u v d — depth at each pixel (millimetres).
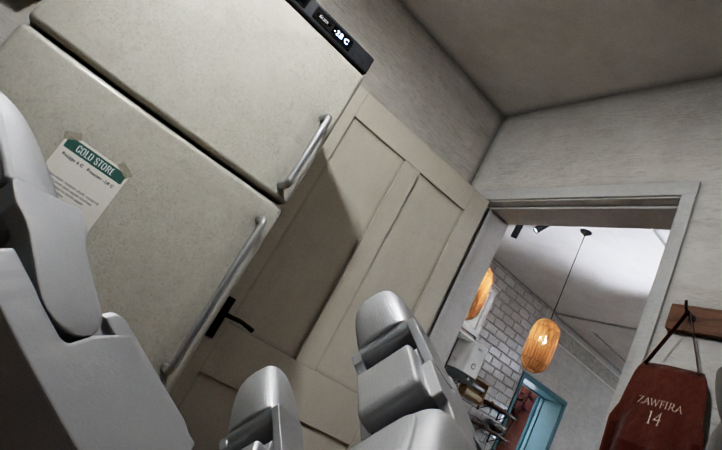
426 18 2326
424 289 2174
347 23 2160
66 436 55
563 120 2323
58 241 74
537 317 6192
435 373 141
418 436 96
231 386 1741
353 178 2014
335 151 1975
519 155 2412
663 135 1847
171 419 74
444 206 2247
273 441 165
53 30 1005
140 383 72
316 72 1335
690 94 1855
